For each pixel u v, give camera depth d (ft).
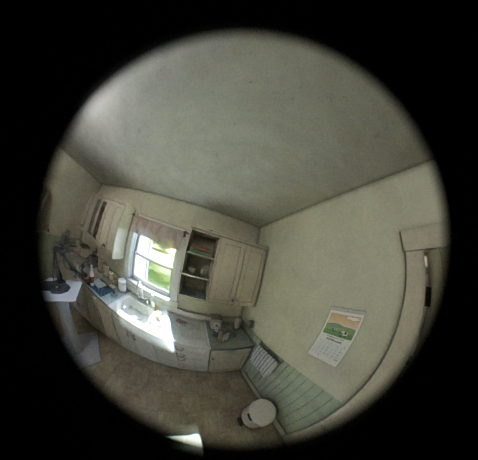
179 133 0.942
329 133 0.469
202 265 4.170
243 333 3.362
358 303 0.638
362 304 0.536
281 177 2.051
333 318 1.001
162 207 3.703
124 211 2.011
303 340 1.296
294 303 2.251
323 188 1.780
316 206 2.454
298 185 2.094
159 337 1.253
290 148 1.206
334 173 1.192
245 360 2.247
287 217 3.702
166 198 3.805
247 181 2.504
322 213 2.216
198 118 0.698
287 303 2.472
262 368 1.307
